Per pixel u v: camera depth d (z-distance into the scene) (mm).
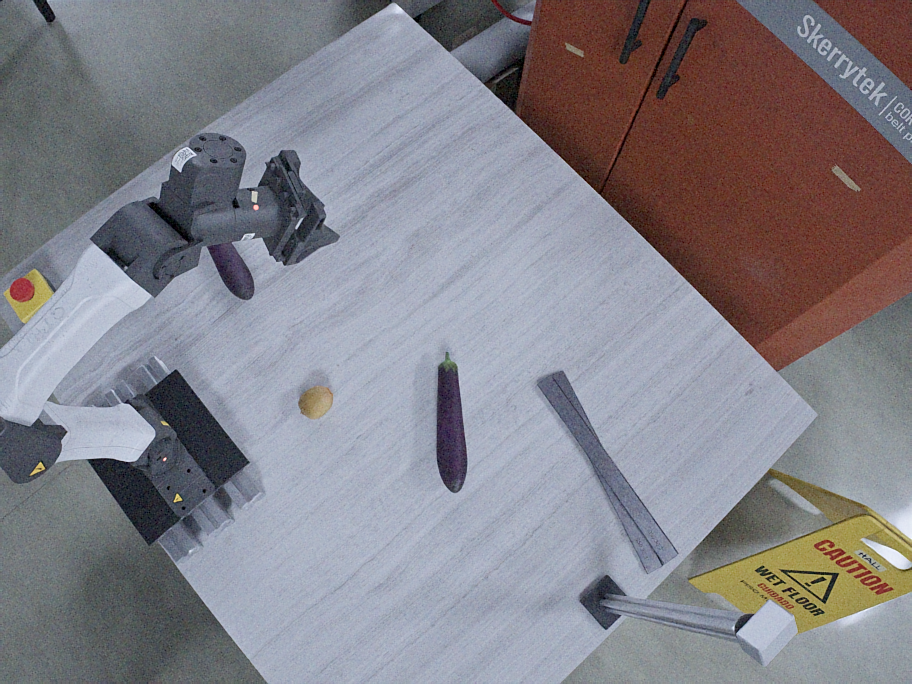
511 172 1300
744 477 1154
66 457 786
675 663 1731
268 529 1093
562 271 1246
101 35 2208
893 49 849
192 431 1086
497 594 1082
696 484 1147
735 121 1174
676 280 1252
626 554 1109
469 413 1164
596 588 1080
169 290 1200
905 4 795
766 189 1218
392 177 1285
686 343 1218
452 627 1064
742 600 1696
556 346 1205
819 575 1449
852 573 1380
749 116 1140
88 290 657
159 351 1168
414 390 1171
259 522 1095
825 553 1391
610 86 1388
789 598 1571
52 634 1671
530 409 1171
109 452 869
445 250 1247
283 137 1299
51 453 714
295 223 782
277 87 1331
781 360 1637
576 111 1542
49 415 743
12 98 2124
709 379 1201
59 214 2011
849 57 912
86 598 1703
